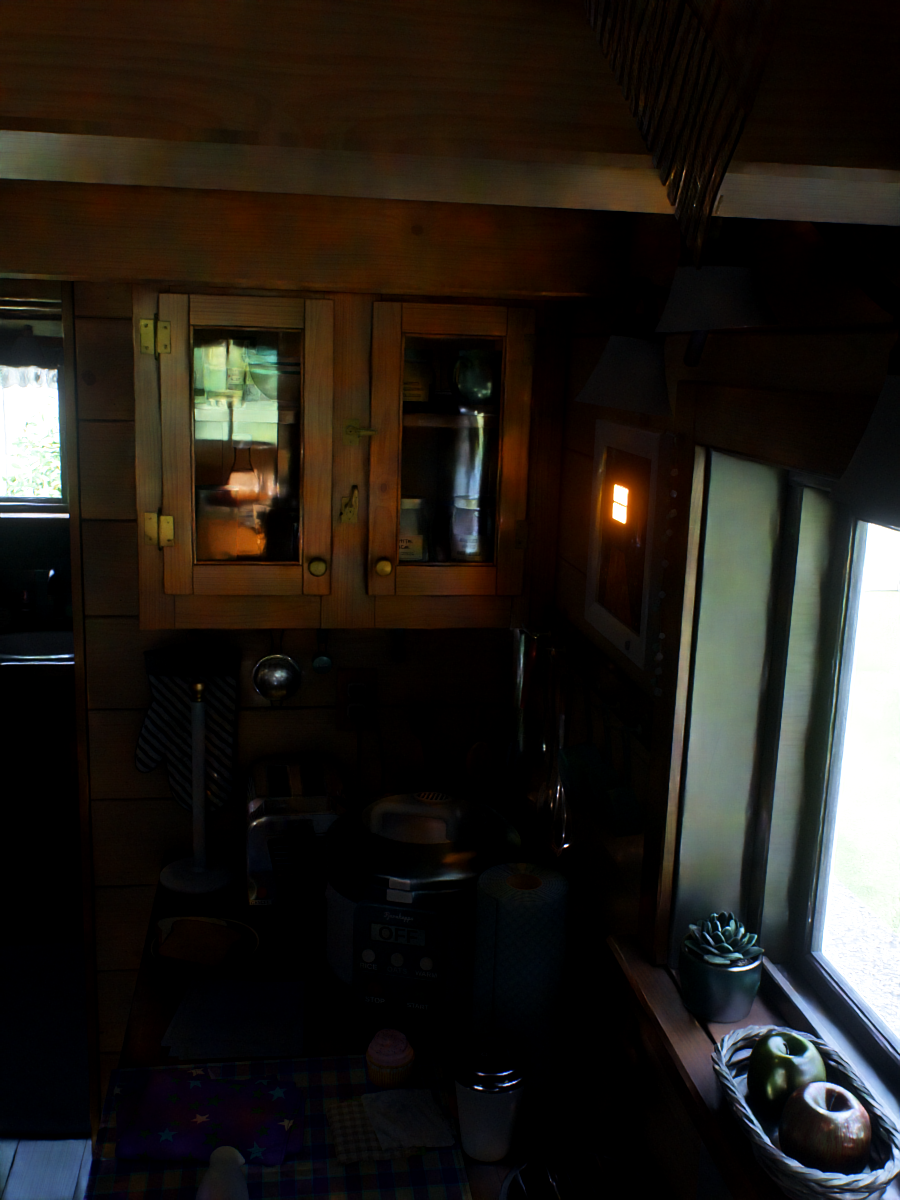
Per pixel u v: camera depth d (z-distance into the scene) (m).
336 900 1.566
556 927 1.365
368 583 1.727
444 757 2.144
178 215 1.346
